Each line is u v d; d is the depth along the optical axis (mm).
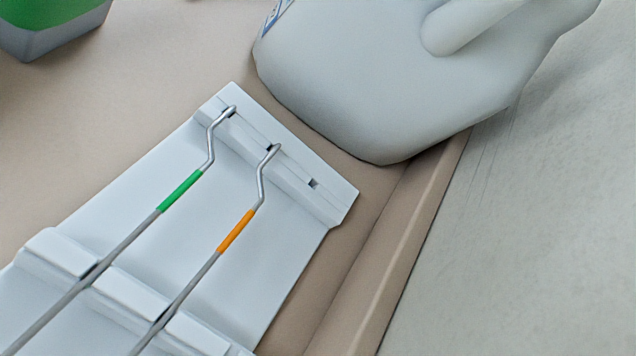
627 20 300
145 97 233
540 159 244
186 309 200
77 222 187
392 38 223
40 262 160
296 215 255
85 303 176
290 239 247
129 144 218
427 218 271
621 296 144
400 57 231
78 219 187
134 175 208
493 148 296
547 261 180
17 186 185
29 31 186
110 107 220
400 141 286
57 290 174
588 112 246
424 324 205
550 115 275
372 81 248
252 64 286
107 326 180
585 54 306
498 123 322
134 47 239
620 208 174
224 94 243
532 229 203
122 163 213
